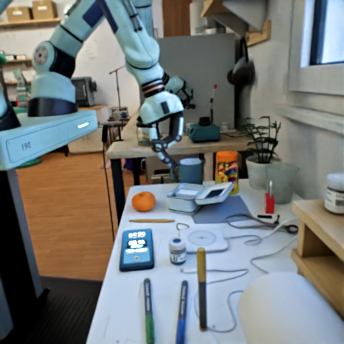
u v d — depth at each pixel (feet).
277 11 3.148
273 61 3.345
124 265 1.888
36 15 14.627
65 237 7.300
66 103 3.189
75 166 13.566
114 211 8.577
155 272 1.847
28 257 3.772
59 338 3.374
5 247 3.368
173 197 2.582
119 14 2.227
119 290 1.709
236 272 1.796
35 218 8.471
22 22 14.681
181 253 1.863
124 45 2.312
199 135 3.878
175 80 4.047
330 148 2.306
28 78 16.254
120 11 2.219
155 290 1.690
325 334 0.898
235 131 4.447
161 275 1.815
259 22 3.485
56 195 10.137
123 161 13.784
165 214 2.624
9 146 2.101
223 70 4.518
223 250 2.002
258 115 3.989
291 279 1.176
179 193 2.671
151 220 2.502
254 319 1.093
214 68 4.508
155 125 2.474
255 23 3.488
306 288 1.131
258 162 3.118
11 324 3.463
